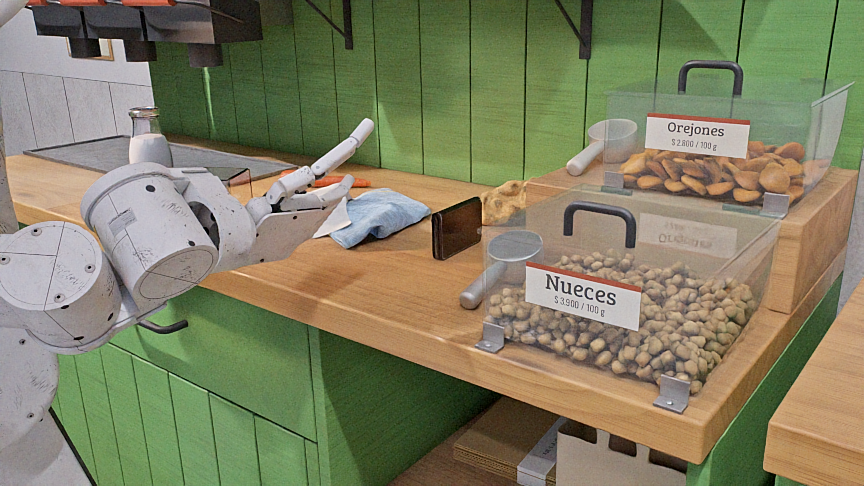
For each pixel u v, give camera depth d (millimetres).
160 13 1348
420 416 1123
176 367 1160
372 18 1379
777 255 770
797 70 964
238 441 1103
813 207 799
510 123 1254
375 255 983
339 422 977
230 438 1115
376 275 914
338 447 984
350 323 825
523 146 1251
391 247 1013
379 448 1056
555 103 1191
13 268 566
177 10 1314
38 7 1610
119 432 1355
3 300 563
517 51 1209
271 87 1605
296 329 941
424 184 1337
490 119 1277
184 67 1778
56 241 582
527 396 695
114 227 605
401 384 1070
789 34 959
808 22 942
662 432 615
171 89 1835
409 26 1331
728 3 993
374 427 1038
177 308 1109
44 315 563
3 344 788
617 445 956
